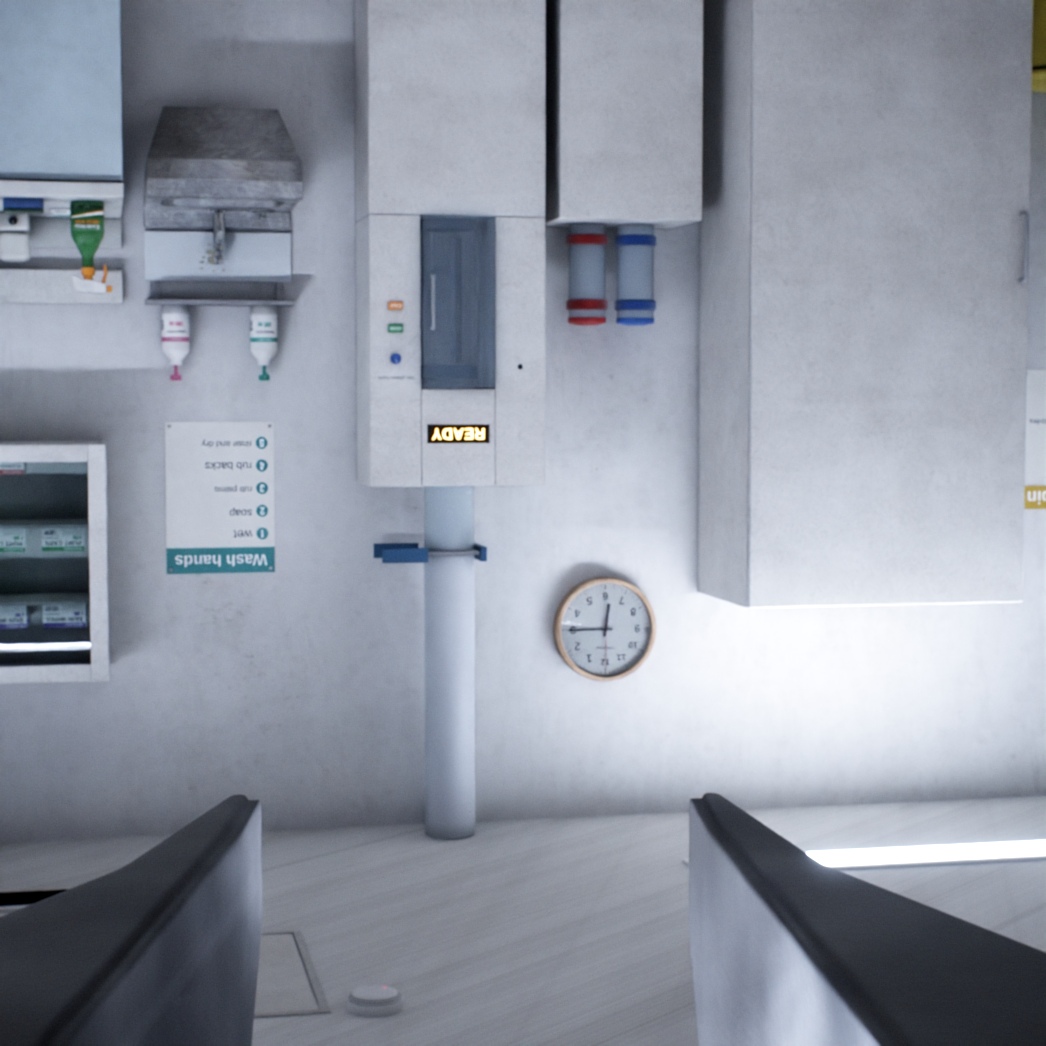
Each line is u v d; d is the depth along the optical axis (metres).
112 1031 0.118
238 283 5.531
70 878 5.090
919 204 5.406
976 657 6.058
